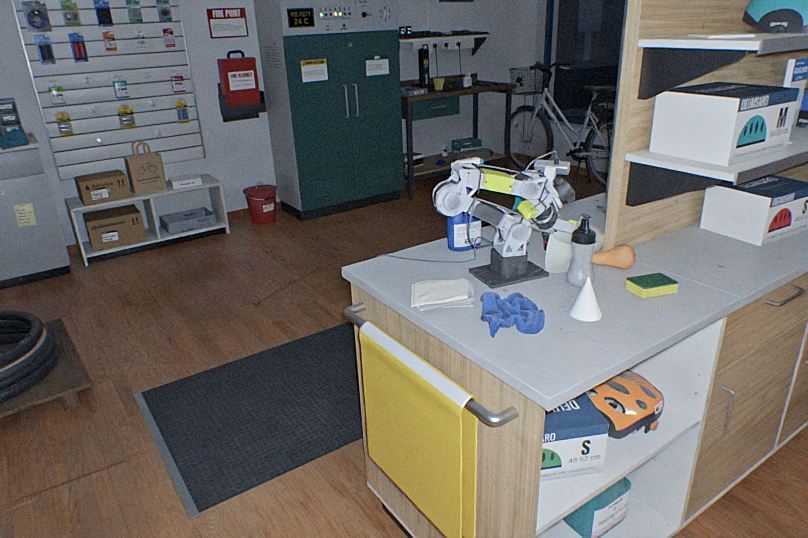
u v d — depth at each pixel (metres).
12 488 2.147
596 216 2.016
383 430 1.562
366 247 4.265
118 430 2.437
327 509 2.008
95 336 3.184
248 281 3.785
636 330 1.300
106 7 3.963
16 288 3.811
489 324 1.312
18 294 3.723
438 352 1.384
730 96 1.401
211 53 4.474
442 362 1.380
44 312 3.474
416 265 1.678
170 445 2.335
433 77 5.652
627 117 1.559
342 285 3.678
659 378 1.677
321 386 2.674
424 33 5.319
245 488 2.107
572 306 1.415
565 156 6.048
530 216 1.495
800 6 1.479
